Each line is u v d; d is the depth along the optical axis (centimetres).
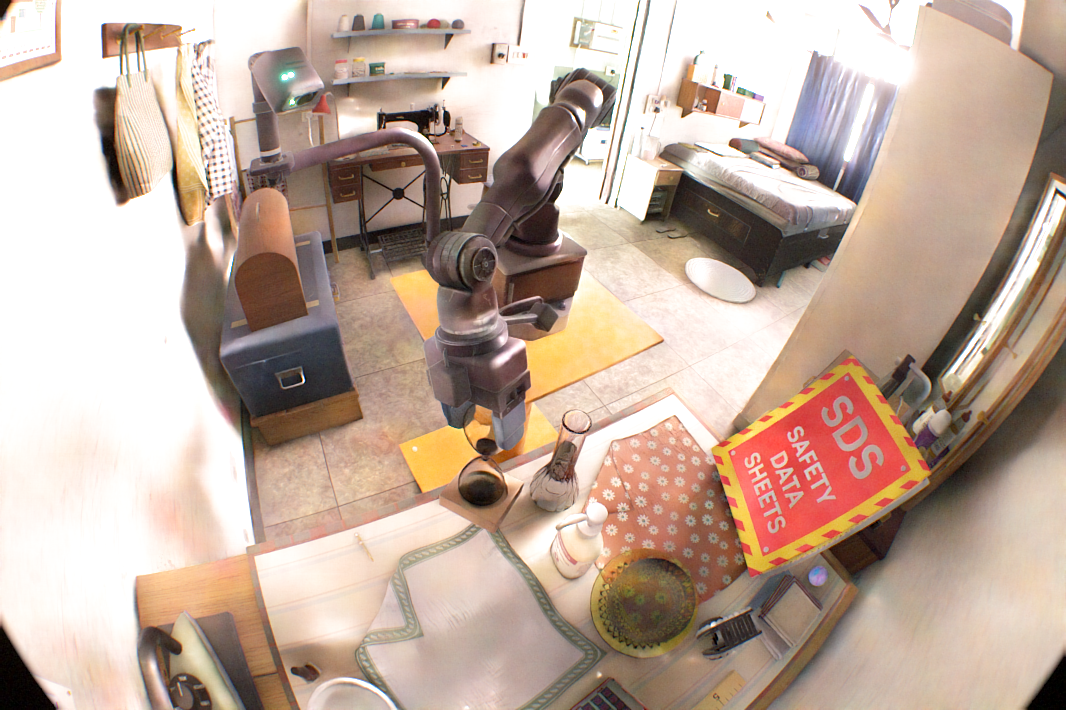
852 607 46.2
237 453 116.5
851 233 112.1
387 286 231.5
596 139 442.8
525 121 270.1
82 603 17.9
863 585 50.2
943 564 30.1
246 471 117.7
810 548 43.3
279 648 34.3
